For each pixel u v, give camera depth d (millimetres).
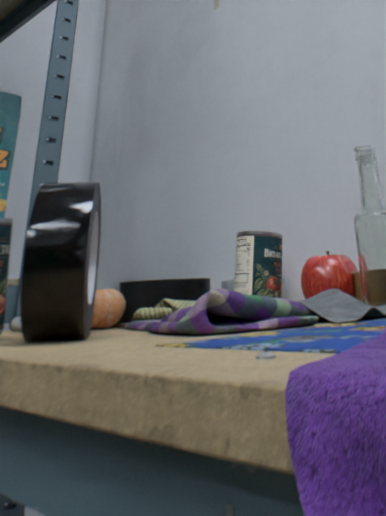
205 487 236
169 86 1371
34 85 1495
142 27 1553
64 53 998
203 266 1099
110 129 1513
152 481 258
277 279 738
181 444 207
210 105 1234
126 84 1523
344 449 152
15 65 1476
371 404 152
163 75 1405
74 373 268
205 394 206
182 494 243
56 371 280
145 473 263
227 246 1069
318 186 956
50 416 273
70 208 456
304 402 169
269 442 180
